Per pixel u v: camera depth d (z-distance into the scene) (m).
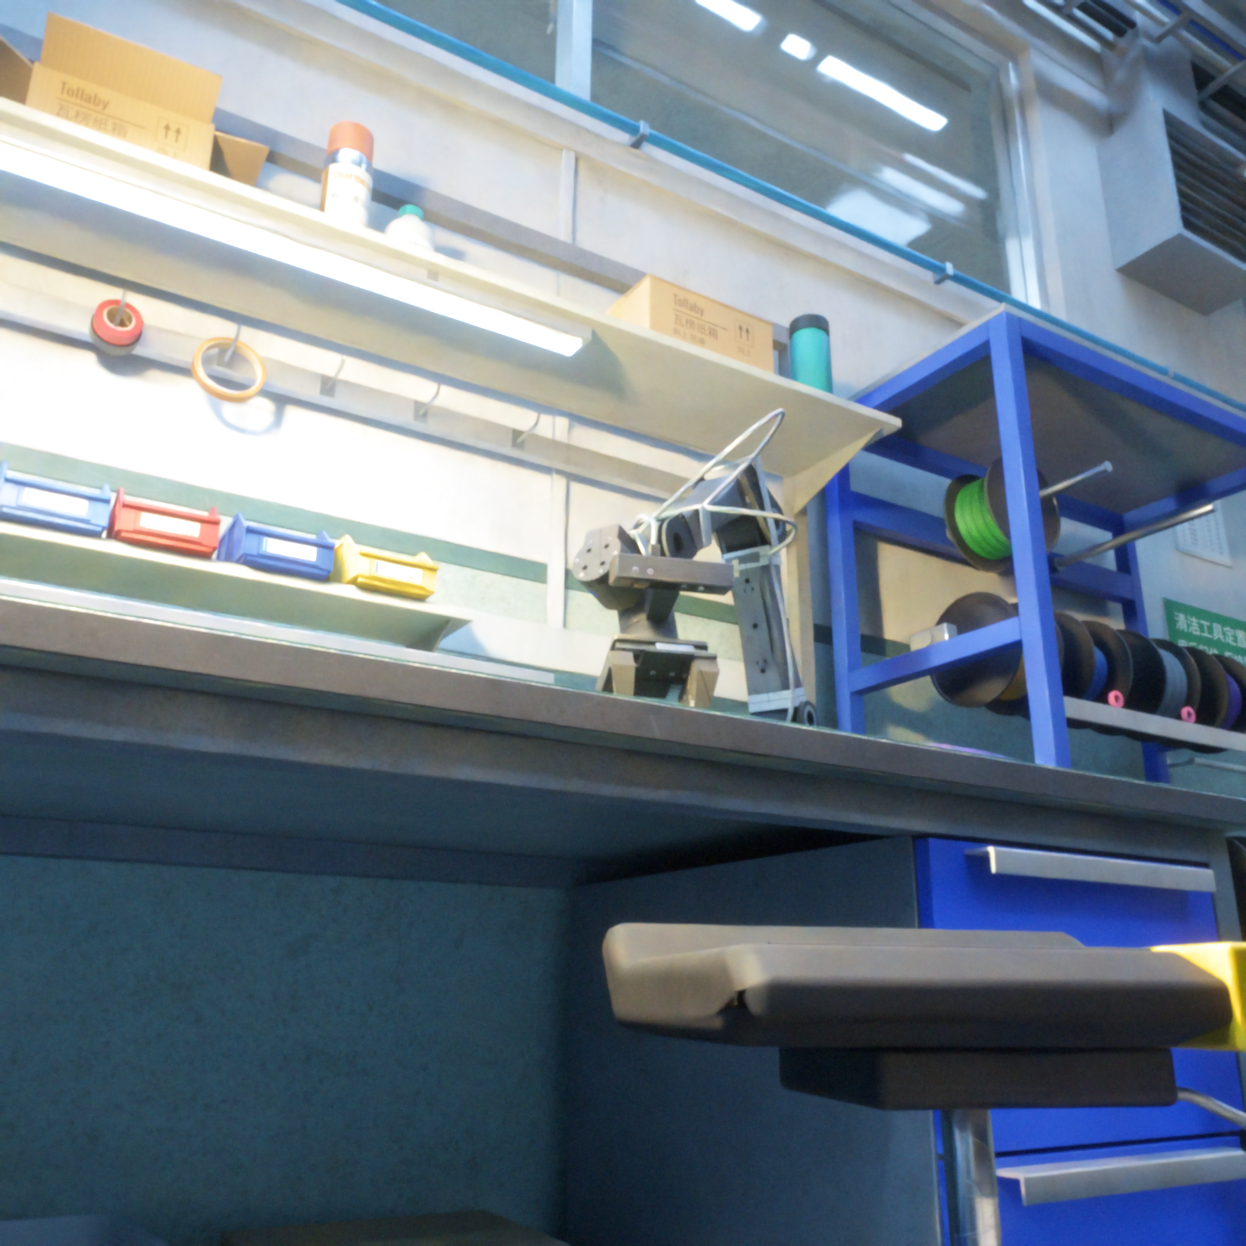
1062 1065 0.585
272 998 1.410
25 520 1.213
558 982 1.619
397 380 1.742
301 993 1.430
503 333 1.567
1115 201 3.026
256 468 1.584
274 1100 1.381
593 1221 1.397
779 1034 0.494
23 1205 1.222
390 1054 1.468
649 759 0.907
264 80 1.759
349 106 1.831
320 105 1.802
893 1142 1.018
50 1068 1.268
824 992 0.481
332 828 1.332
